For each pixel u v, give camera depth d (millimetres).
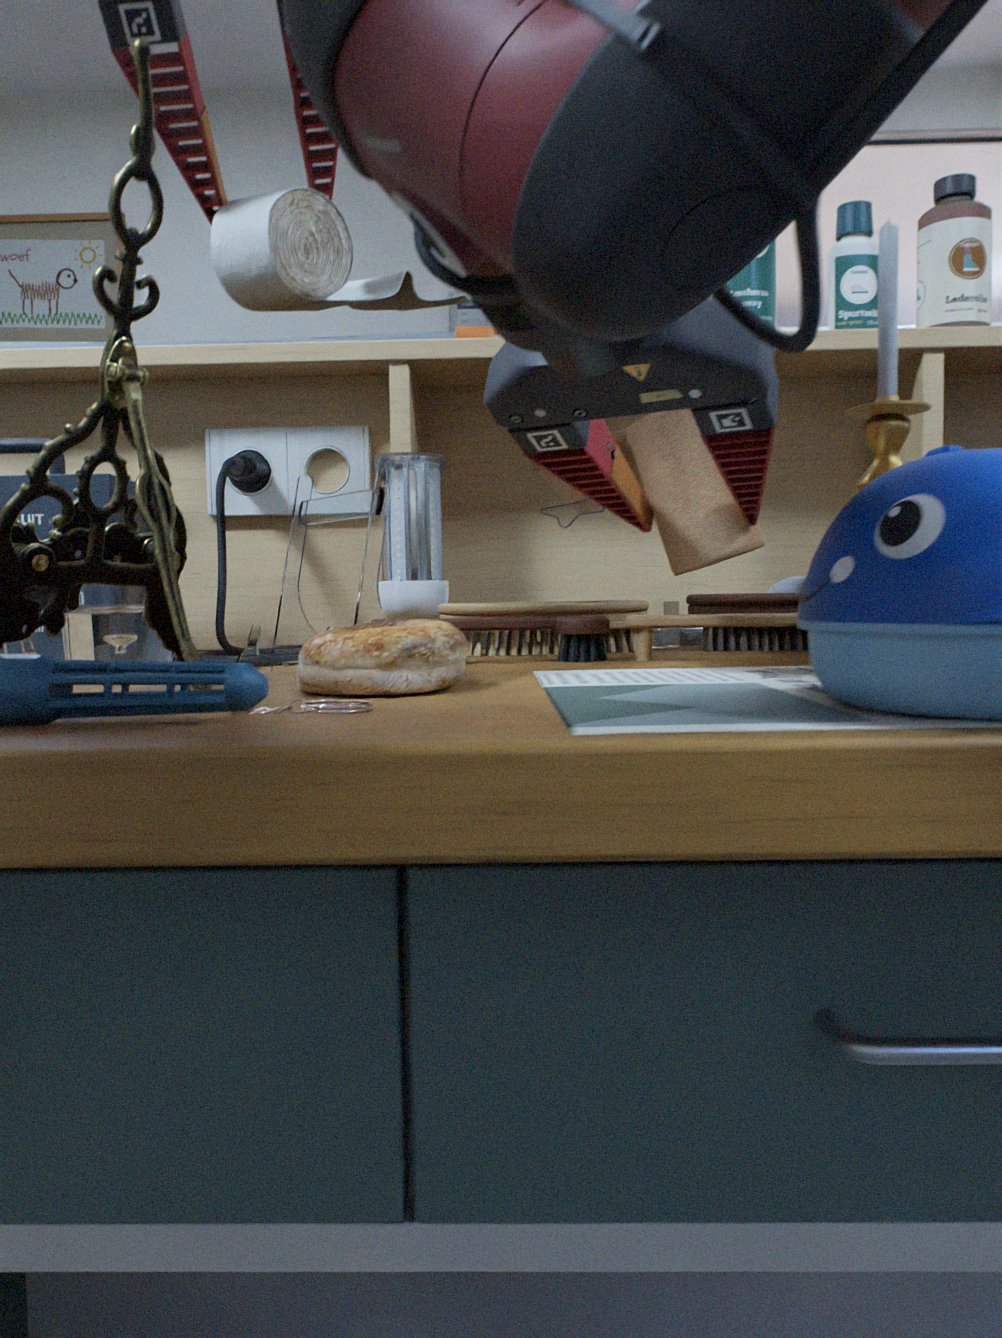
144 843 334
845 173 3895
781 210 266
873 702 377
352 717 407
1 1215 437
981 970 421
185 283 3212
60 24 2802
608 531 998
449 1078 429
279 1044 430
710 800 328
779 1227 434
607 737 338
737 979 423
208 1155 434
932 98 3124
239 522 951
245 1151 433
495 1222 433
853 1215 428
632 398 508
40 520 744
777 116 239
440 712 420
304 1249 439
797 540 994
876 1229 433
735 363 475
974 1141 425
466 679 584
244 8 2741
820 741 328
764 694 464
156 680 391
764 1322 1054
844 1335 1053
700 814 329
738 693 470
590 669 645
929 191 4086
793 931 421
